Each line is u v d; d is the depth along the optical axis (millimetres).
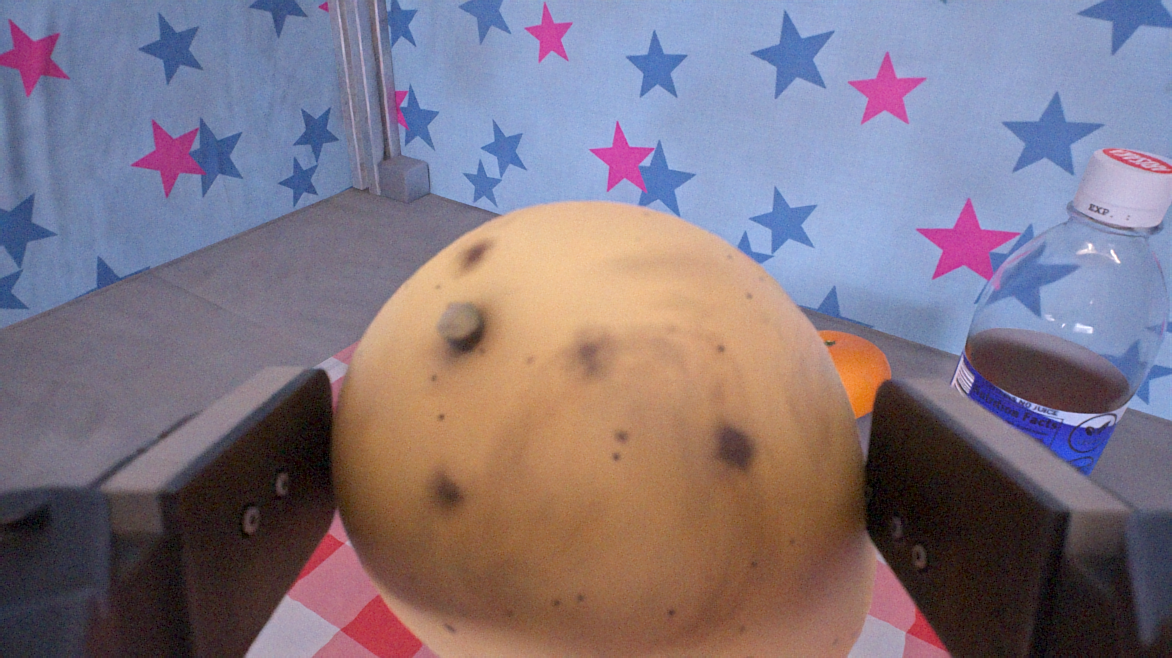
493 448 71
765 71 561
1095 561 60
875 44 513
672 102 613
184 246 674
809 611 86
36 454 454
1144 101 447
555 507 68
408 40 736
